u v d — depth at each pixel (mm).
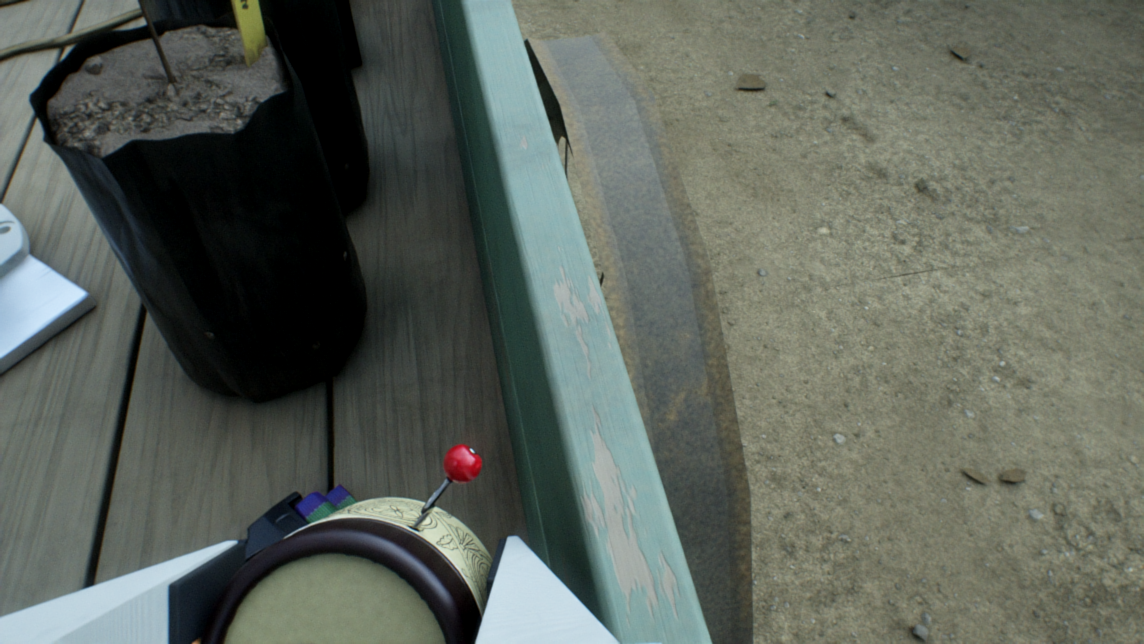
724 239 1424
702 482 465
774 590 1002
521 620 120
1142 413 1190
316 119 521
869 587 1005
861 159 1586
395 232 583
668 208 497
